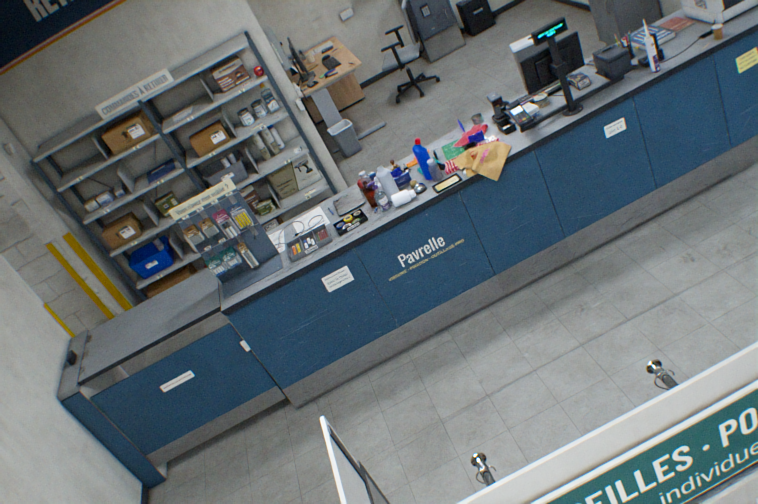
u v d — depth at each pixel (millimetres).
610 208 4439
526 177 4180
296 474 4137
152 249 6126
